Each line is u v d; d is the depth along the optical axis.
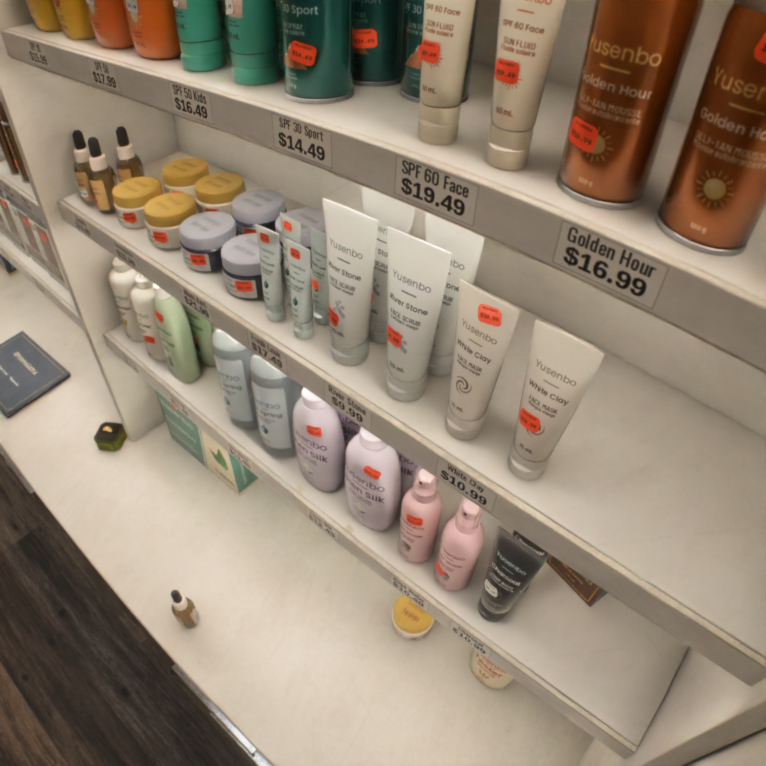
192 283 0.620
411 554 0.656
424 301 0.432
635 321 0.522
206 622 0.879
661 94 0.244
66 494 1.032
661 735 0.484
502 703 0.806
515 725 0.784
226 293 0.608
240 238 0.599
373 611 0.905
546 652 0.599
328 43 0.353
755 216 0.249
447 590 0.649
